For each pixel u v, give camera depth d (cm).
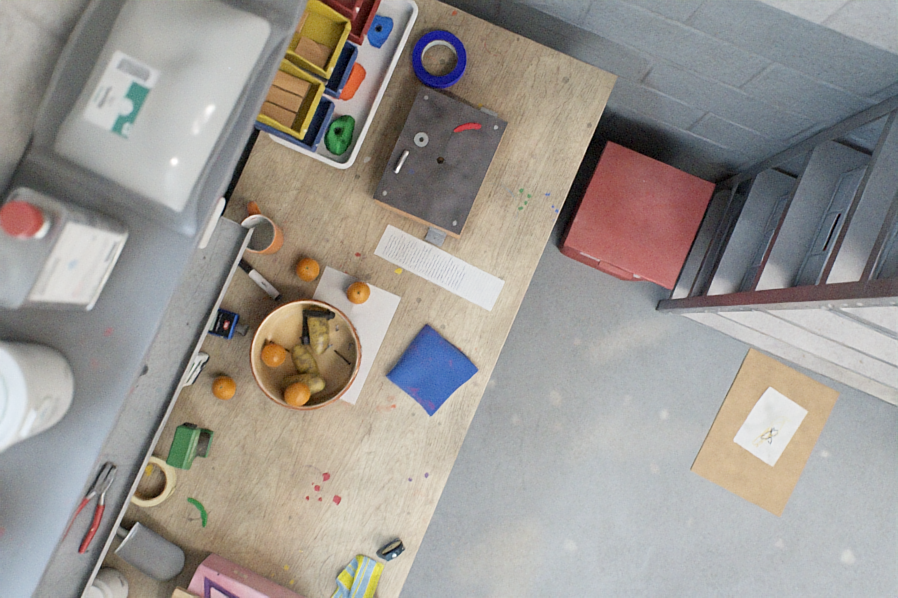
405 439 174.6
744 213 221.6
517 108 178.9
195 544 173.4
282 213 177.7
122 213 101.2
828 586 260.5
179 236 101.0
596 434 263.6
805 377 264.1
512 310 176.2
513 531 261.8
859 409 263.9
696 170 259.5
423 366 173.6
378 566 172.9
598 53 201.4
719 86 191.2
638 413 263.9
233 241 163.9
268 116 148.3
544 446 263.4
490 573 261.0
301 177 178.1
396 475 174.1
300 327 175.3
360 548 173.2
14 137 99.2
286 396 164.8
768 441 262.9
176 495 174.0
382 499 173.8
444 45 179.8
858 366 219.0
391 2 179.3
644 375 264.7
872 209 153.2
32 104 99.9
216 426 174.9
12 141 99.2
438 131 170.1
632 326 265.7
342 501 173.8
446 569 261.1
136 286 100.6
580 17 186.6
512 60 179.6
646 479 262.7
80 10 101.6
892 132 154.1
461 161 169.7
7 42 91.1
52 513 99.0
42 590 159.8
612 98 227.6
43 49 97.6
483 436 263.6
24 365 88.3
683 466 262.9
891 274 146.6
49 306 90.7
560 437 263.5
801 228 187.2
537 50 179.7
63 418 99.7
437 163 169.7
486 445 263.4
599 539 261.6
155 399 162.0
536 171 178.1
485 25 180.1
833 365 252.8
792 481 262.1
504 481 262.7
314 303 167.8
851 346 185.5
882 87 161.5
